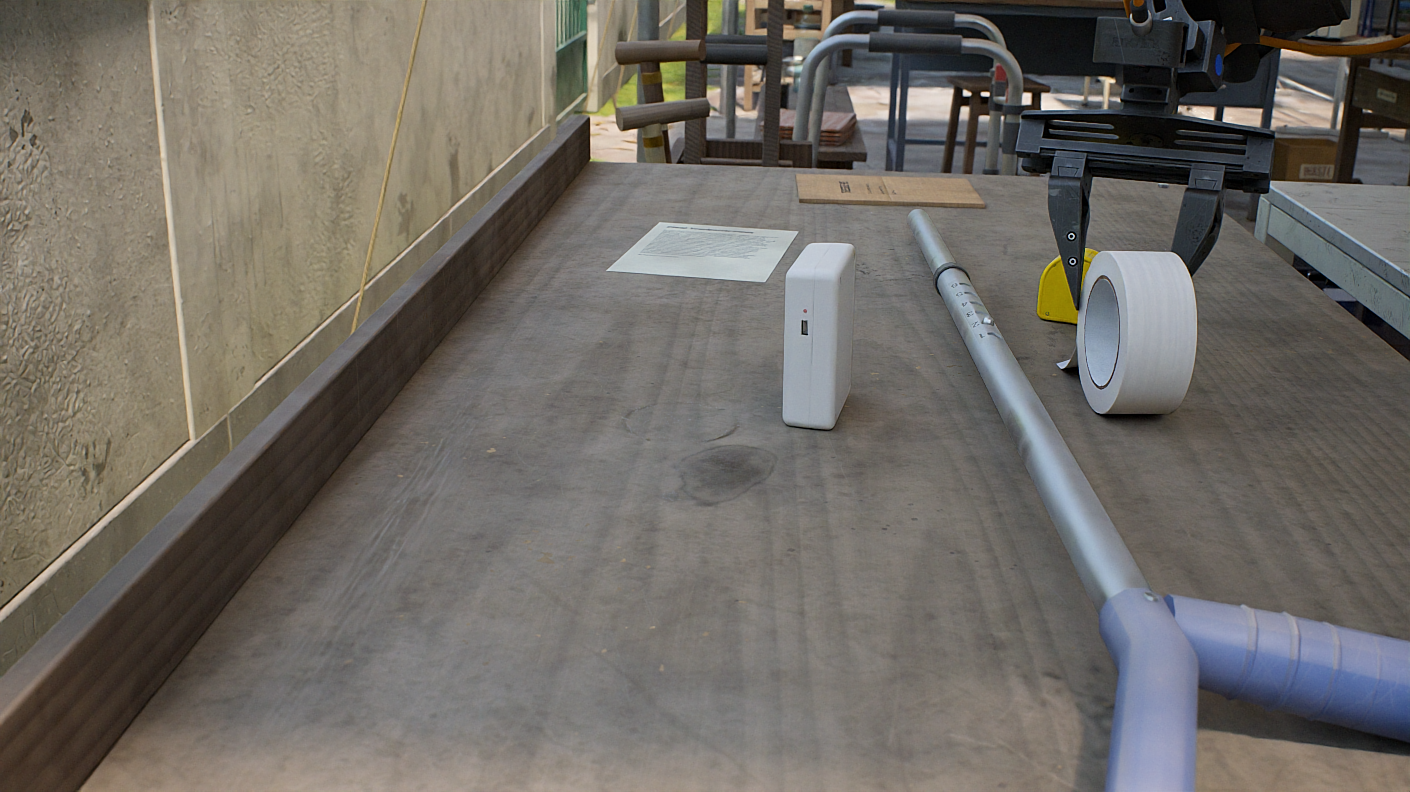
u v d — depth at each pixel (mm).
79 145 2061
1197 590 630
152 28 2265
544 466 750
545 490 721
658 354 932
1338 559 662
